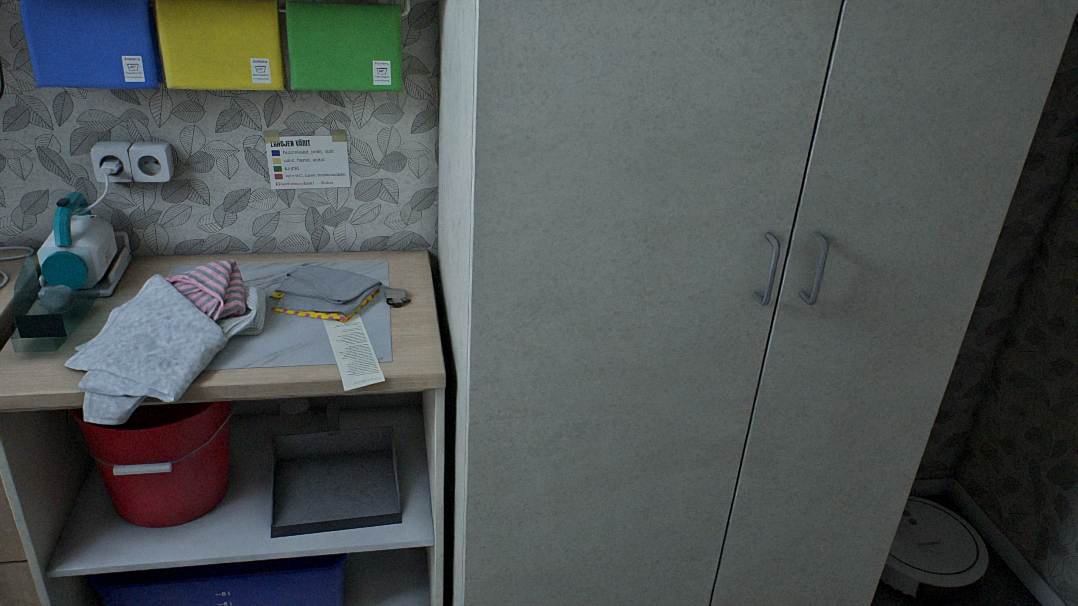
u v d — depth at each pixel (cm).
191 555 152.9
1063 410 201.9
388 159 168.2
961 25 111.3
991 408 225.9
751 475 144.0
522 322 121.3
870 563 160.7
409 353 143.6
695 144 112.8
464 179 119.1
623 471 138.5
